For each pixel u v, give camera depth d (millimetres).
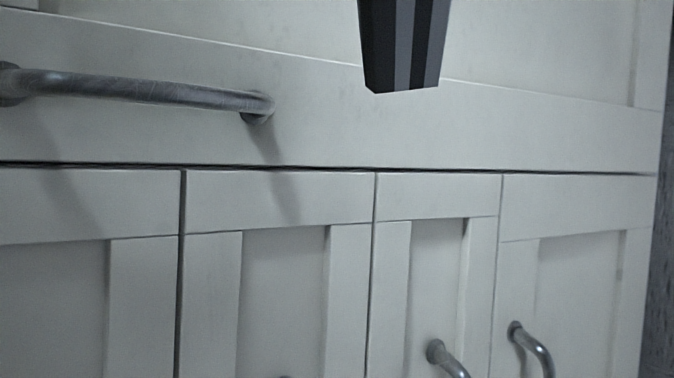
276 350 362
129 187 288
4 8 249
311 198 358
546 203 516
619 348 628
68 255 282
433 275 446
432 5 92
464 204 448
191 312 316
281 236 356
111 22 284
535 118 494
